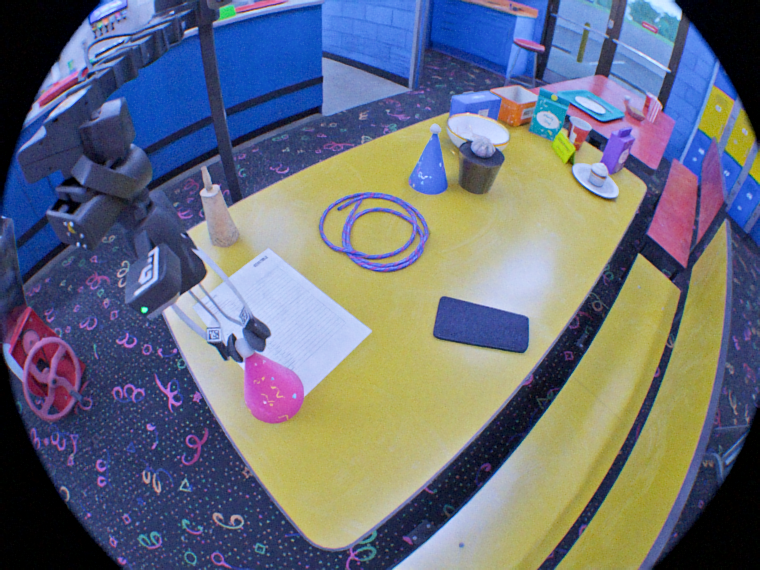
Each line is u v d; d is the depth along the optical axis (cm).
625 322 101.7
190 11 54.6
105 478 90.5
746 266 198.7
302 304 66.0
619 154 99.5
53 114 15.2
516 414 126.9
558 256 77.9
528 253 77.8
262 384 46.1
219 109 84.5
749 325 155.0
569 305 69.0
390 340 62.4
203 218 187.3
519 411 127.7
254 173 215.4
